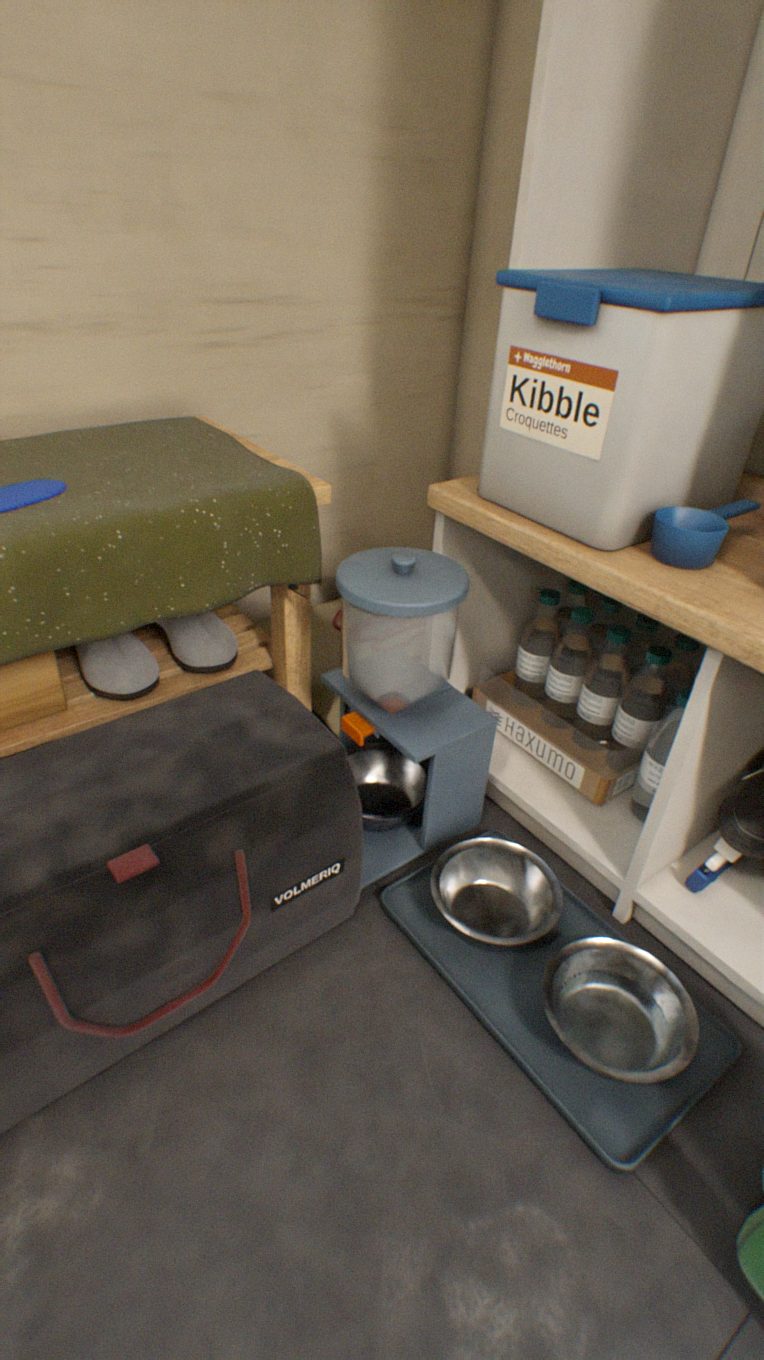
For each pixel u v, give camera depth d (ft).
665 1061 2.455
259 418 4.210
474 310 4.666
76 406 3.585
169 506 2.691
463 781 3.222
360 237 4.055
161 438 3.474
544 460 2.667
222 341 3.867
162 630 3.731
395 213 4.112
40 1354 1.854
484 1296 1.997
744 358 2.505
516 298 2.550
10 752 2.980
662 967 2.677
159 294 3.570
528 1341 1.923
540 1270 2.052
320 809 2.582
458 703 3.232
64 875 2.091
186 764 2.477
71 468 3.051
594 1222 2.156
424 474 5.194
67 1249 2.039
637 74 2.702
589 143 2.720
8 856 2.113
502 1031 2.627
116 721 2.687
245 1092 2.417
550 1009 2.518
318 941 2.920
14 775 2.401
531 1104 2.430
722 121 3.079
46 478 2.936
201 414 3.989
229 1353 1.874
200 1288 1.981
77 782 2.362
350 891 2.877
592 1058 2.384
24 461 3.097
